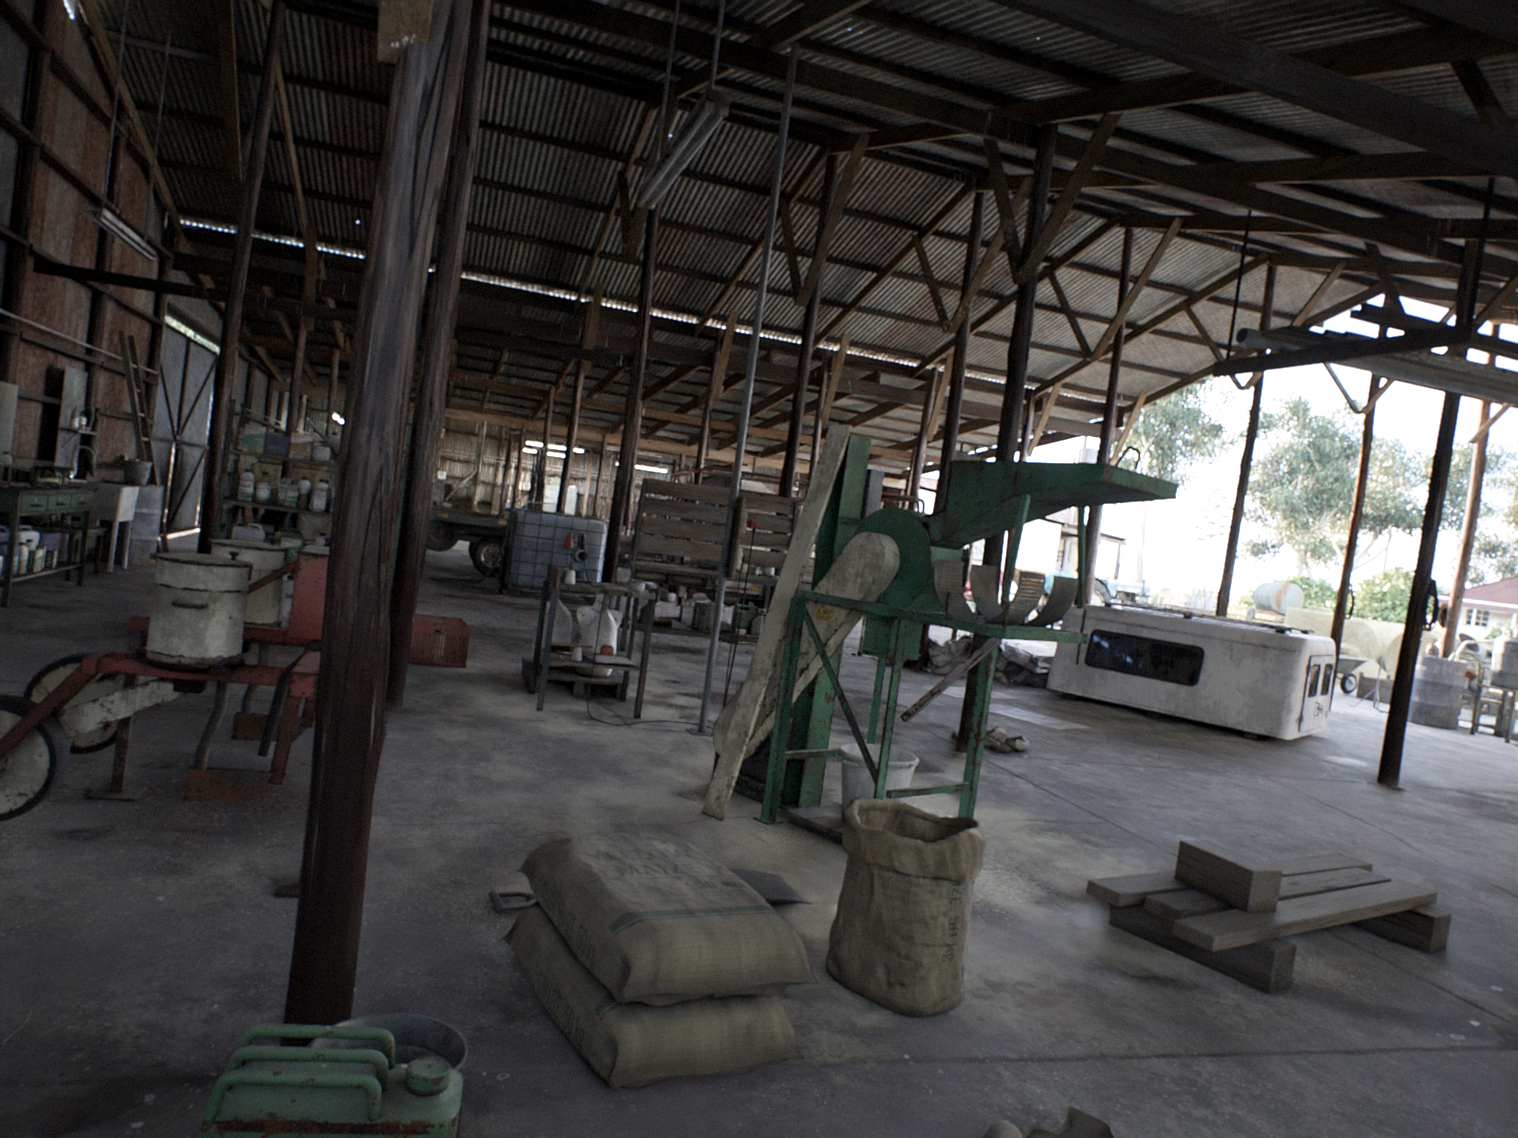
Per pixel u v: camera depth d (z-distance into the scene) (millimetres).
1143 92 5851
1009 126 6953
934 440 21016
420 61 2155
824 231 10428
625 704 7176
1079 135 8306
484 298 15217
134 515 11300
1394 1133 2687
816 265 10681
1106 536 29028
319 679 2212
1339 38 4705
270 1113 1464
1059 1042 2943
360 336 2192
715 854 4194
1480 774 9496
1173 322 14846
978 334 15480
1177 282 13700
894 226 12605
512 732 5859
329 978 2213
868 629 4683
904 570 4559
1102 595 24749
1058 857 4838
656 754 5804
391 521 2237
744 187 12024
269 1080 1450
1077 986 3359
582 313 15256
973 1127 2443
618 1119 2279
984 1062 2776
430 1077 1537
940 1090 2590
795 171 11773
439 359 5942
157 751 4558
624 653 9732
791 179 11924
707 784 5296
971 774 4712
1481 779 9190
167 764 4391
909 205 12289
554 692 7260
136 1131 2020
